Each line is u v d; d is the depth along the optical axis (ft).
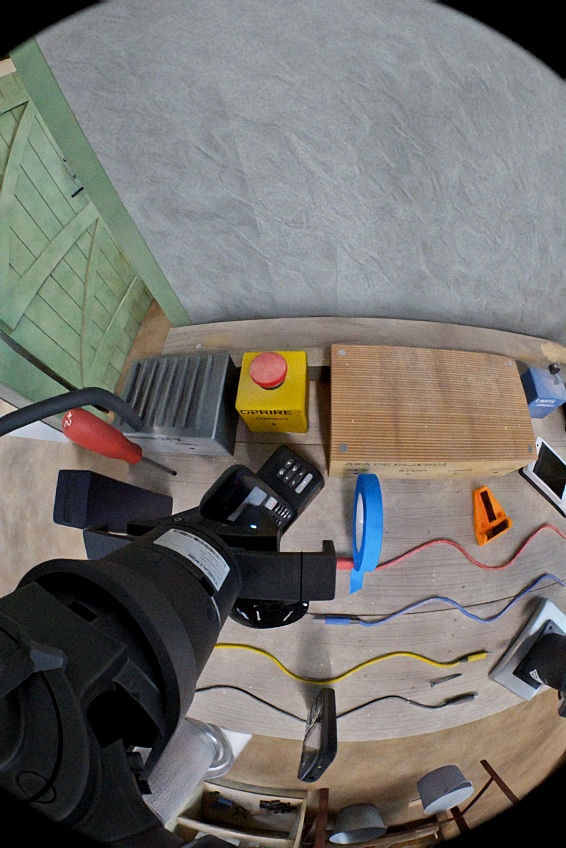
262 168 0.728
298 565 0.396
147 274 1.248
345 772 1.764
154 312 5.865
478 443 0.739
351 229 0.942
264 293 1.362
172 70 0.314
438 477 0.953
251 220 0.957
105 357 4.670
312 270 1.186
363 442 0.818
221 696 0.777
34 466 4.953
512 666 0.525
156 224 0.963
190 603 0.251
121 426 1.046
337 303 1.369
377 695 0.683
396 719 0.604
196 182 0.783
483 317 1.210
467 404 0.792
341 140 0.584
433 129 0.439
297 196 0.833
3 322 2.458
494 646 0.636
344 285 1.245
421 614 0.794
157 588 0.236
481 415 0.768
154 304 5.991
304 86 0.401
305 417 1.022
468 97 0.250
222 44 0.236
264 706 0.737
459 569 0.825
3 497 4.858
